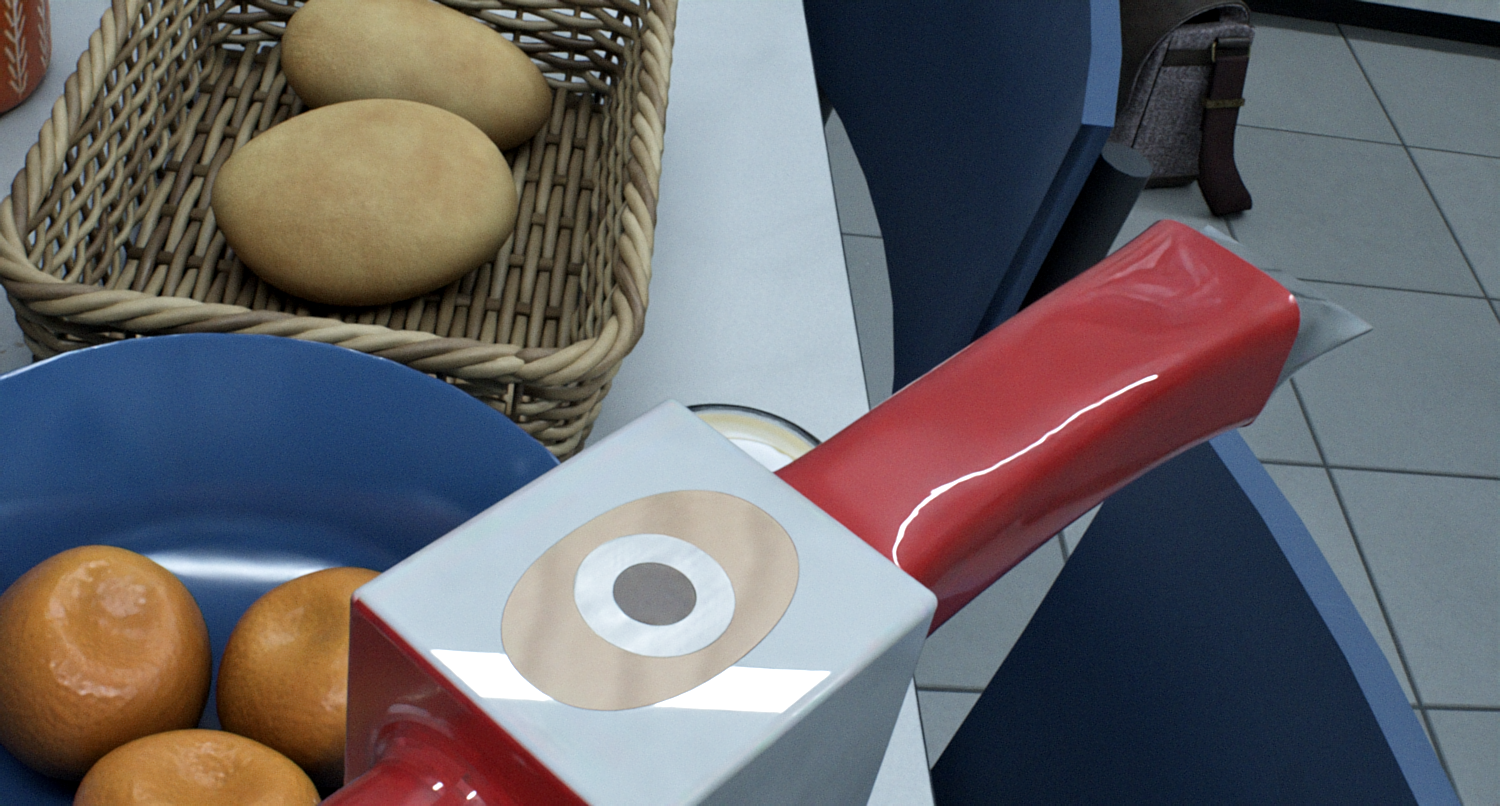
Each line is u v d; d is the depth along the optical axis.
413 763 0.128
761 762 0.129
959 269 0.811
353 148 0.628
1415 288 2.132
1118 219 0.714
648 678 0.129
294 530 0.538
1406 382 1.993
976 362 0.174
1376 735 0.476
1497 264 2.205
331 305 0.643
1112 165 0.701
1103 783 0.589
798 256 0.724
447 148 0.641
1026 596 1.650
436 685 0.126
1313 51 2.508
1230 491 0.539
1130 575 0.579
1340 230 2.190
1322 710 0.498
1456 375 2.021
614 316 0.567
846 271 0.727
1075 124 0.676
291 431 0.531
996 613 1.628
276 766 0.446
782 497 0.145
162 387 0.518
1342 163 2.305
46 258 0.570
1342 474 1.858
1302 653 0.508
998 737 0.640
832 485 0.157
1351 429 1.915
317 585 0.488
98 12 0.756
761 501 0.144
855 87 1.007
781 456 0.588
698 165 0.756
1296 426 1.901
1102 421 0.173
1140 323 0.186
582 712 0.126
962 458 0.163
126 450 0.518
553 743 0.123
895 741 0.557
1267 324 0.197
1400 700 0.484
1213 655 0.543
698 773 0.124
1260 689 0.523
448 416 0.523
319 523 0.538
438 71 0.686
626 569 0.136
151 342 0.513
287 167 0.622
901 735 0.560
